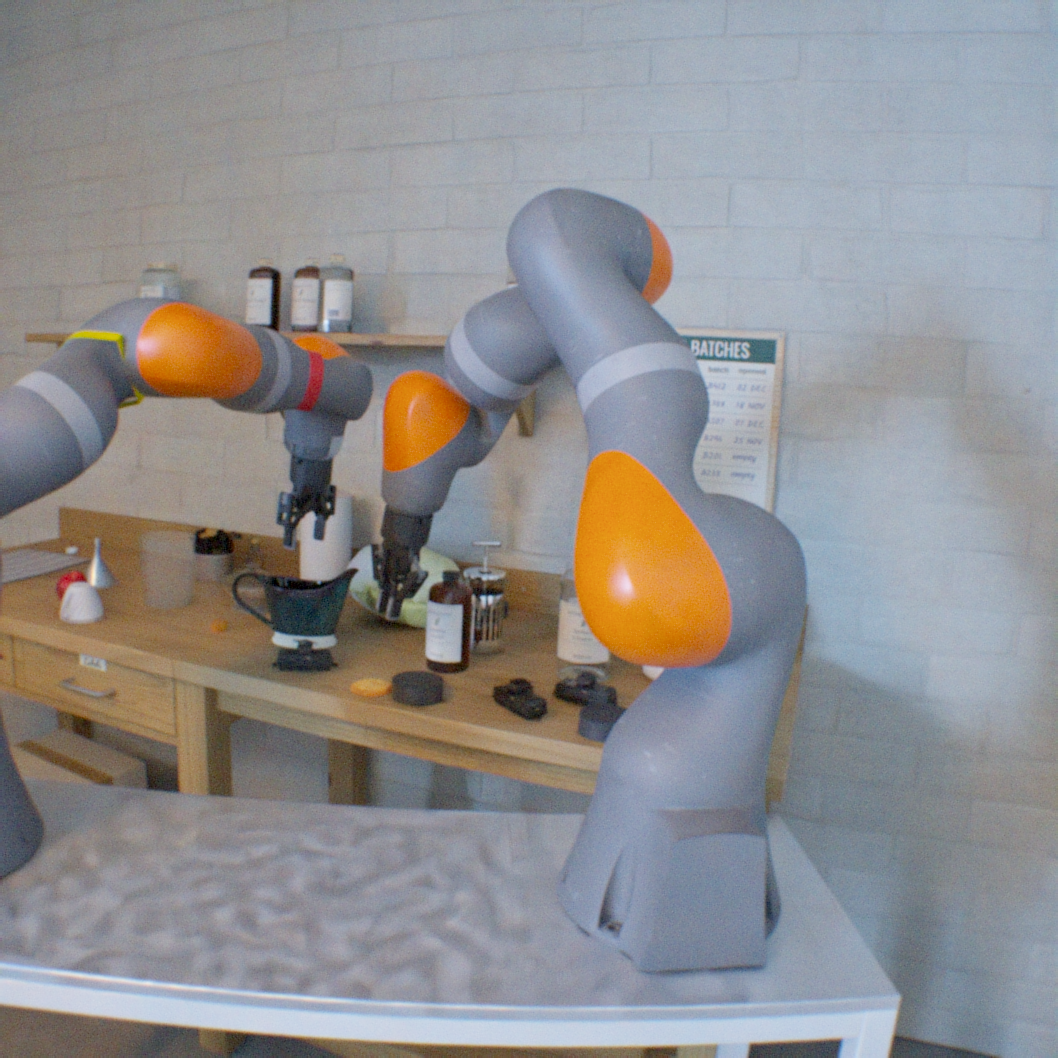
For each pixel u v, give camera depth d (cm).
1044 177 146.0
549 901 89.1
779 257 165.4
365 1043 146.0
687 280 172.6
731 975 76.8
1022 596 154.9
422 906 87.0
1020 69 145.2
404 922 84.0
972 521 157.2
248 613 175.5
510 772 131.9
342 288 181.2
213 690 151.3
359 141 195.0
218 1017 71.6
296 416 147.1
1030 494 152.8
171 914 81.6
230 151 208.5
